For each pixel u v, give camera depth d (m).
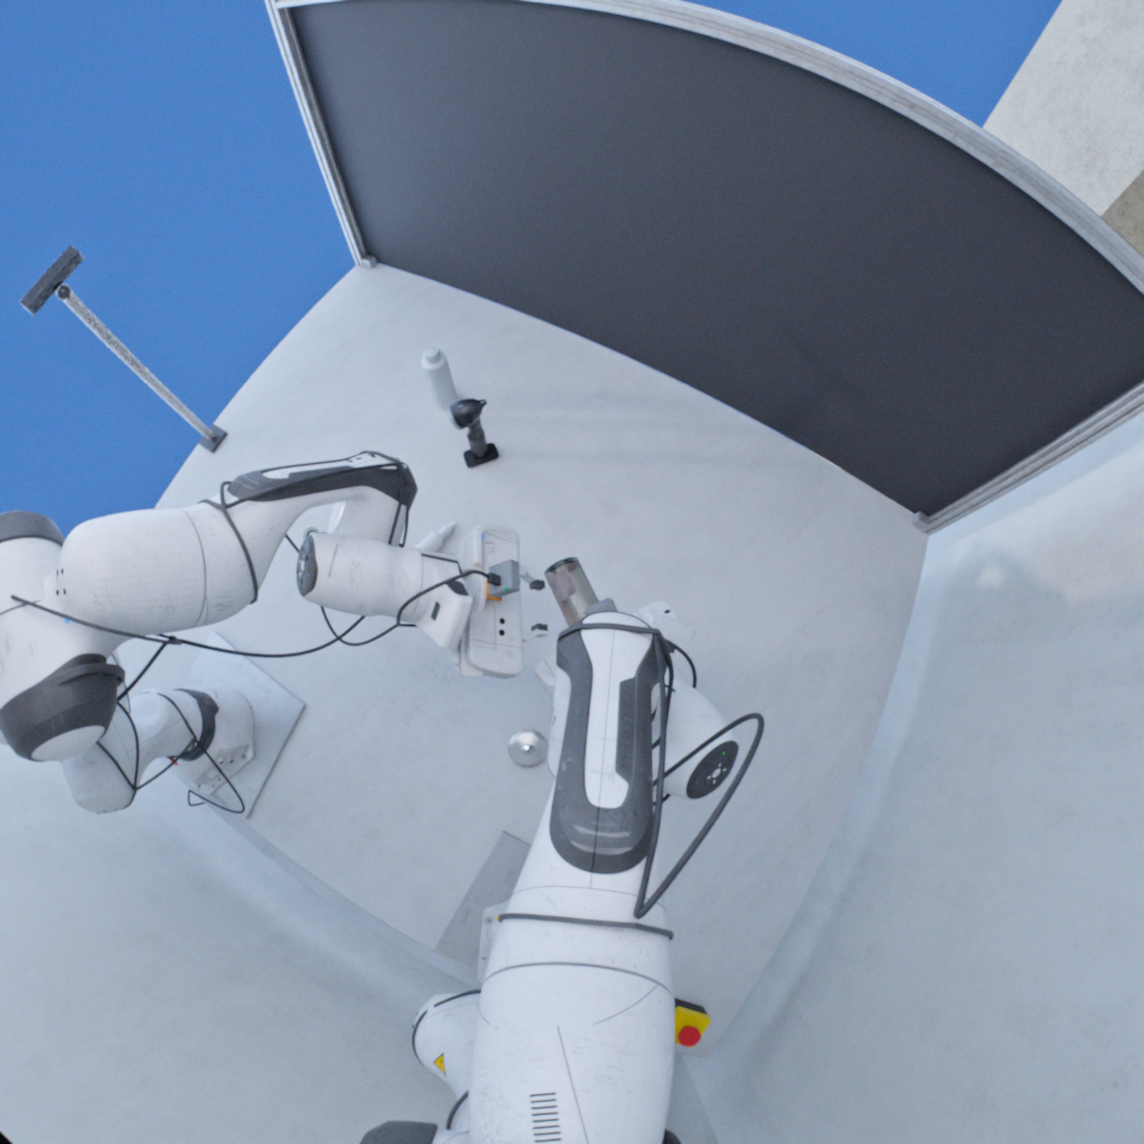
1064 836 0.412
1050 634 0.615
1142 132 0.341
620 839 0.245
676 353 0.981
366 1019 0.578
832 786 0.816
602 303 0.949
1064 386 0.526
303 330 1.054
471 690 0.837
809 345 0.783
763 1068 0.609
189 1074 0.285
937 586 1.038
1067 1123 0.159
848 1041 0.509
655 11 0.375
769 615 0.909
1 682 0.202
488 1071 0.150
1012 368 0.569
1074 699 0.509
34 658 0.222
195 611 0.335
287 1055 0.411
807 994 0.671
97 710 0.258
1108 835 0.348
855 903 0.734
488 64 0.533
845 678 0.880
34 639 0.226
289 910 0.754
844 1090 0.436
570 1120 0.123
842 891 0.790
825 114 0.425
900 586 0.945
